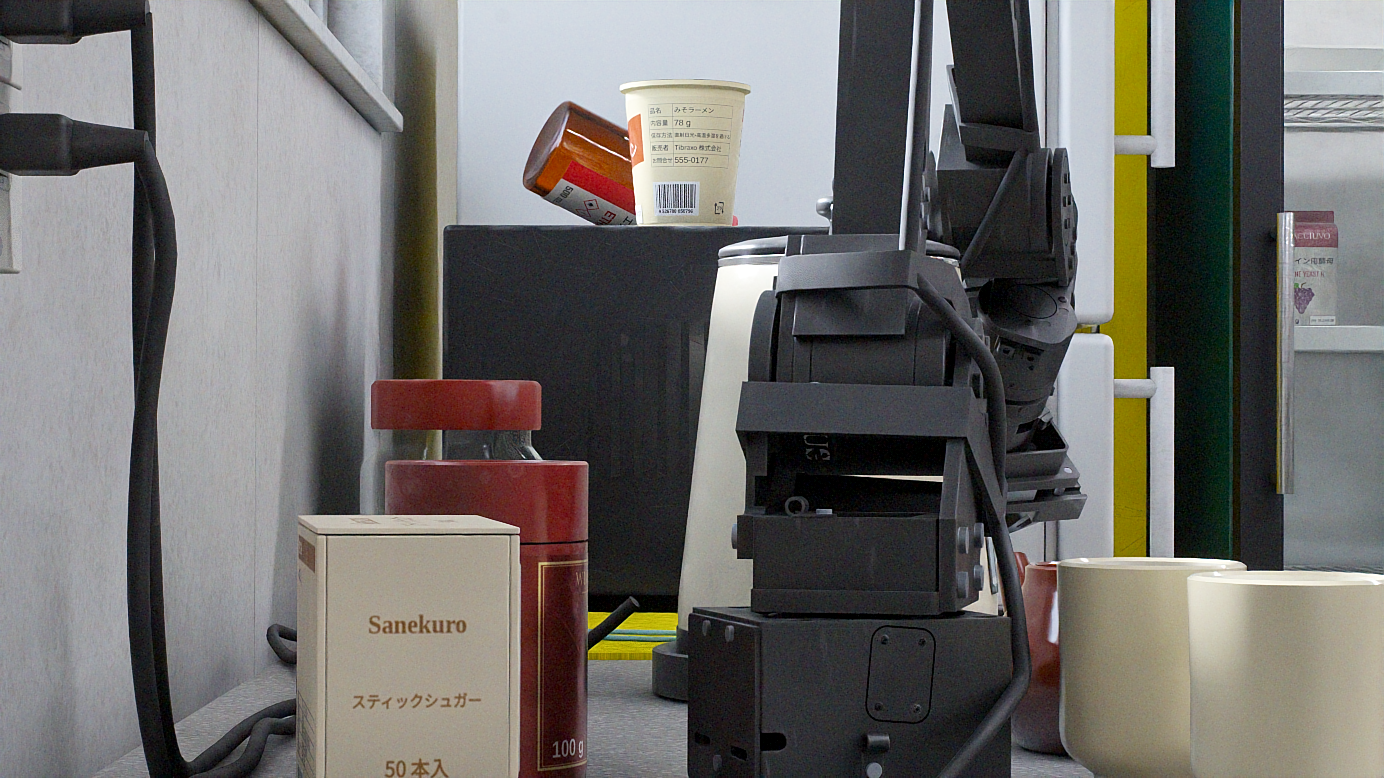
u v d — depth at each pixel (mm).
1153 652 1037
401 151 2865
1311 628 939
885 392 1065
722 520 1410
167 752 1013
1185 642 1037
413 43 2996
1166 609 1036
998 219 1529
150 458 930
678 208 2139
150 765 941
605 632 1458
